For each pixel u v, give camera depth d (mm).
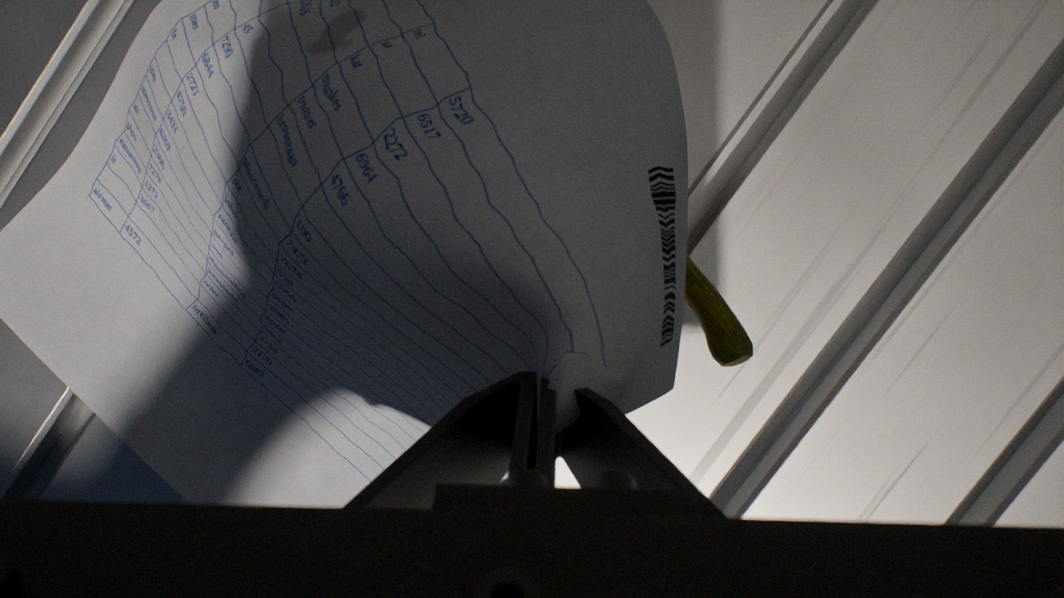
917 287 207
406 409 185
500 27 149
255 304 187
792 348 210
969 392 208
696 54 206
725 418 212
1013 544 57
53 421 224
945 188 205
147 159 196
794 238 208
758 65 205
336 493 216
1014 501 209
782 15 204
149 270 213
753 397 211
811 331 209
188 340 214
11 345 222
